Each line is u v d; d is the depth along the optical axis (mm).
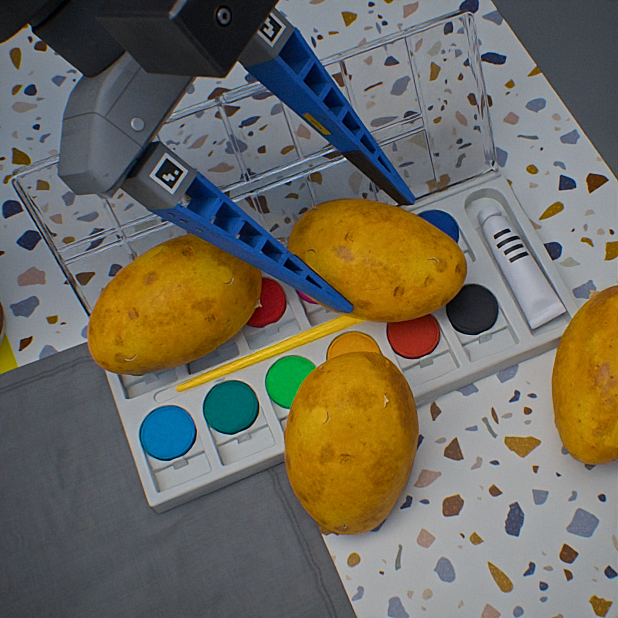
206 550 508
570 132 605
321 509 474
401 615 493
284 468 524
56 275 577
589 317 491
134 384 539
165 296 480
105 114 392
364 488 464
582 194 587
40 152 613
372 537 509
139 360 491
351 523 480
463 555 504
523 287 545
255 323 543
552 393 504
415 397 522
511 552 503
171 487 515
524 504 513
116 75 395
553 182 591
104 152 393
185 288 482
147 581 503
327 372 466
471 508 513
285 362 533
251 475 523
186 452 518
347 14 648
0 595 503
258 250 453
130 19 329
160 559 507
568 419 484
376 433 457
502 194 571
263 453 511
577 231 577
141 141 402
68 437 536
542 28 592
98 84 397
